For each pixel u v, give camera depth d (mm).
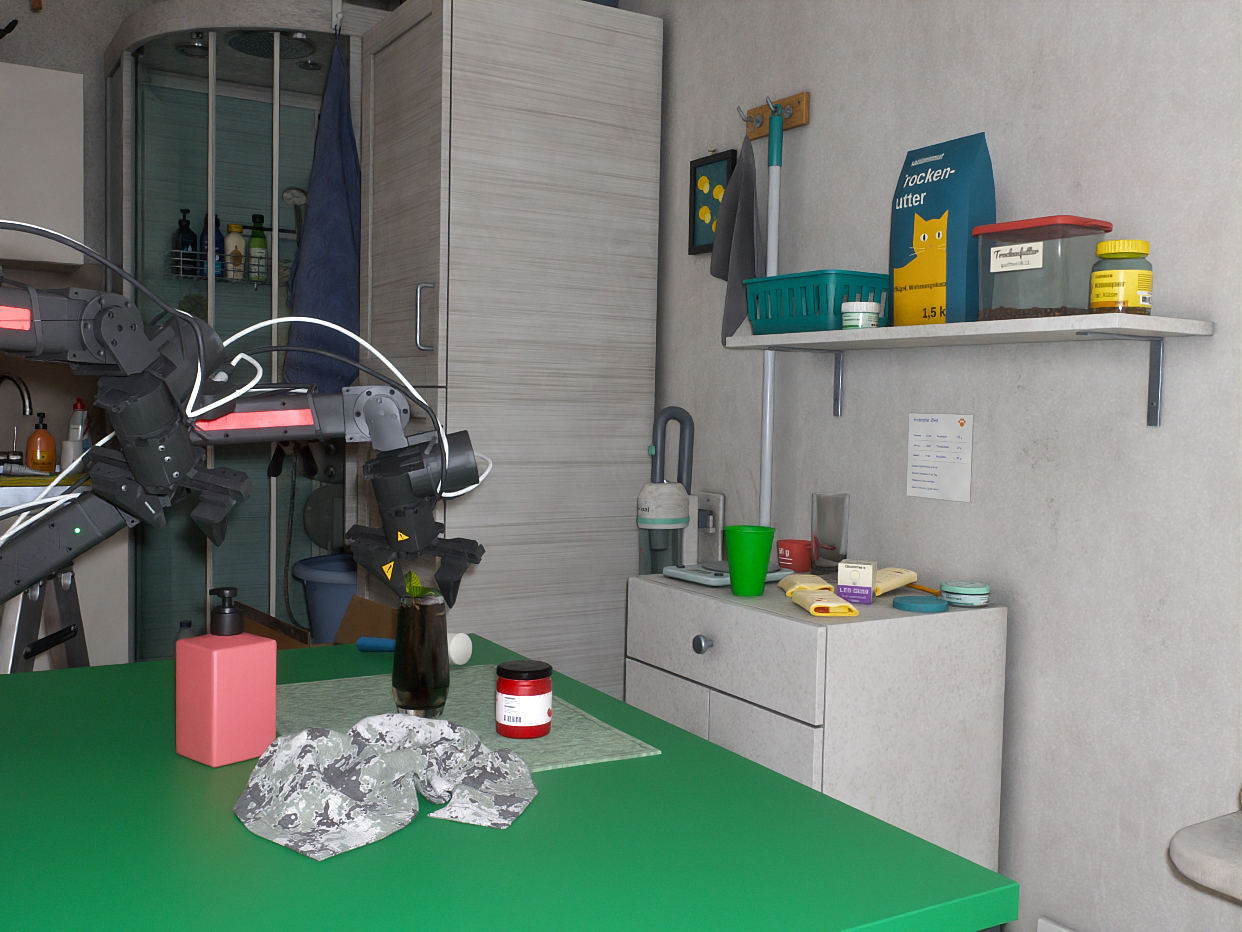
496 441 2434
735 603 1772
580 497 2545
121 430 1036
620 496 2599
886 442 2036
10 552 1202
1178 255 1564
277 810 1067
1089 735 1688
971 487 1873
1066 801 1723
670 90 2604
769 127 2216
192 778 1194
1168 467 1579
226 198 3856
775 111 2214
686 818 1109
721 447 2450
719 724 1788
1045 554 1752
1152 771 1603
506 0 2392
